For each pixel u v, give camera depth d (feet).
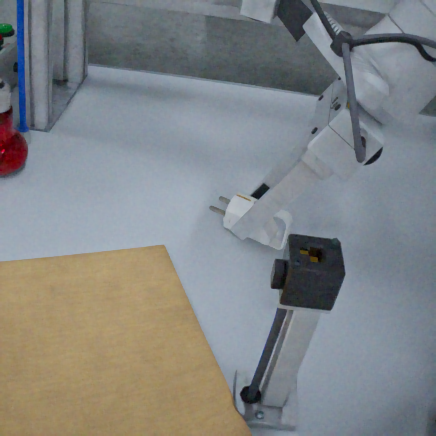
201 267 1.576
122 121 2.283
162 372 1.231
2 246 1.585
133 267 1.539
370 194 1.950
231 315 1.422
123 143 2.135
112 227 1.702
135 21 3.173
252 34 3.098
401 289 1.526
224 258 1.615
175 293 1.463
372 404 1.177
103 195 1.840
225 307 1.446
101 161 2.016
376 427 1.119
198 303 1.453
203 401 1.142
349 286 1.534
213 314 1.422
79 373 1.216
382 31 1.315
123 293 1.450
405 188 1.998
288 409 1.149
